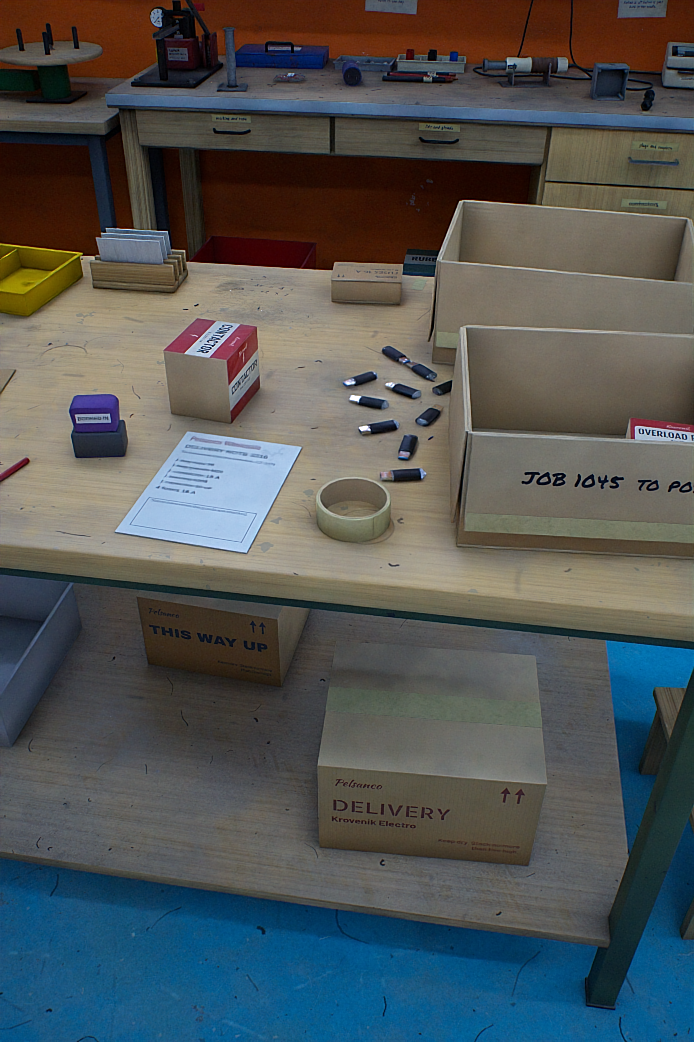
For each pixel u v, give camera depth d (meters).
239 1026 1.367
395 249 3.243
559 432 1.134
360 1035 1.358
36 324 1.389
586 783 1.498
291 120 2.474
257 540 0.965
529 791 1.270
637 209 2.467
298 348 1.326
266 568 0.928
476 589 0.903
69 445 1.113
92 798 1.471
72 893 1.540
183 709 1.623
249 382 1.187
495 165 3.021
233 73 2.494
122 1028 1.363
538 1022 1.373
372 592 0.918
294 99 2.427
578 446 0.868
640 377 1.081
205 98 2.455
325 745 1.310
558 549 0.948
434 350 1.278
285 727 1.591
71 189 3.293
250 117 2.485
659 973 1.433
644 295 1.163
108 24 2.942
